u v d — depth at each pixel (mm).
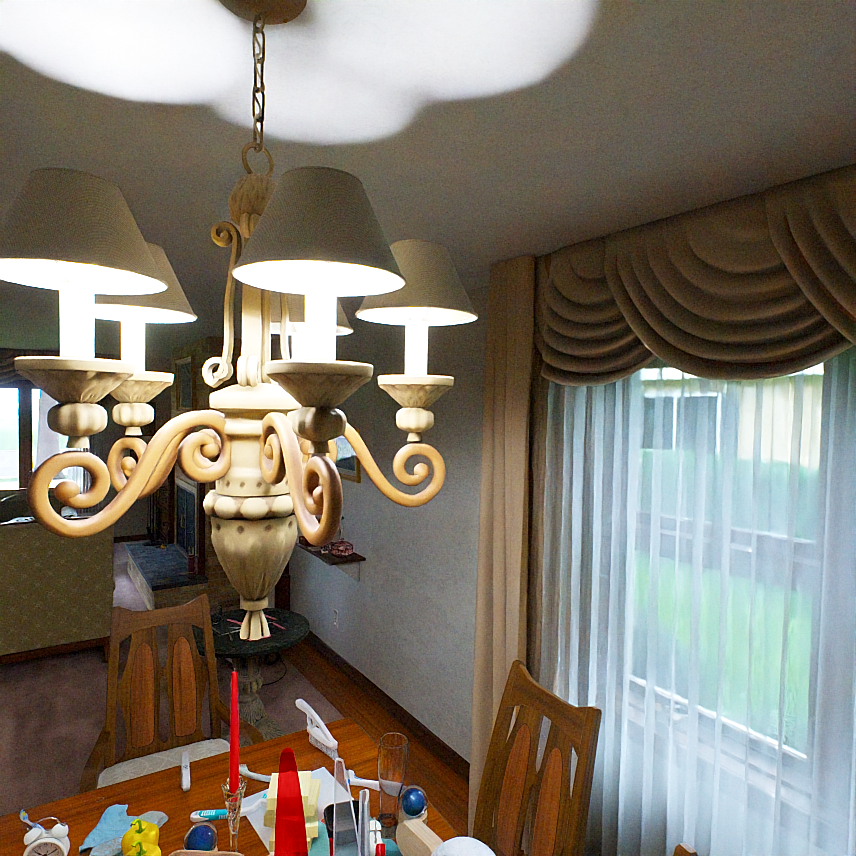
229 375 850
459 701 3030
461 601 3011
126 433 930
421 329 895
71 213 603
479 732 2410
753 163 1382
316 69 1025
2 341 6019
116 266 608
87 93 1118
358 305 3458
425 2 850
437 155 1368
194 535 5637
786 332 1429
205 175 1513
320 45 956
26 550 3867
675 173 1448
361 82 1064
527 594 2460
